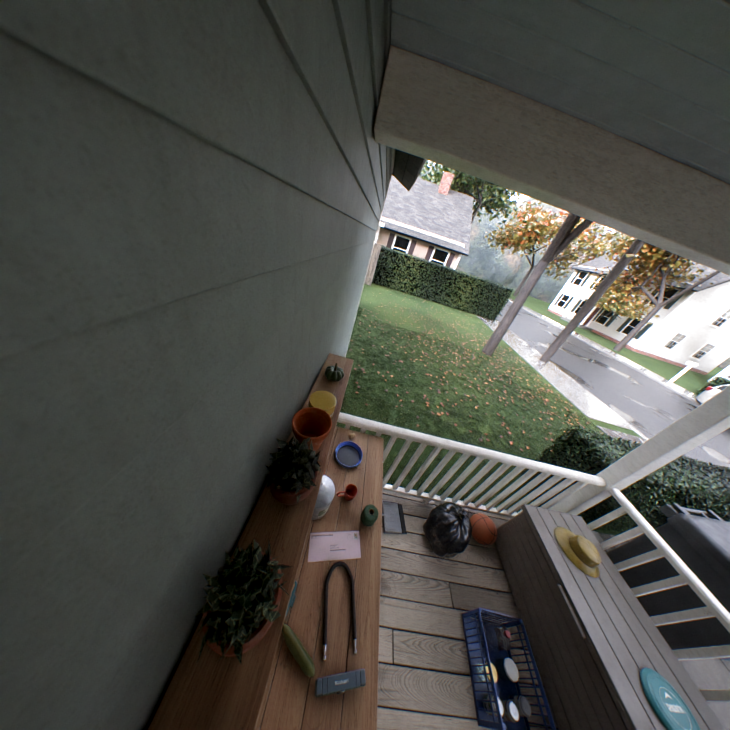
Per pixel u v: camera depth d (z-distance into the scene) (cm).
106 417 13.9
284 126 24.2
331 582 84.1
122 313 12.8
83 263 10.6
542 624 134.6
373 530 103.6
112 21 9.1
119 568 17.5
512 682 124.0
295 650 66.2
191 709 28.9
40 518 11.4
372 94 61.1
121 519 17.0
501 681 123.4
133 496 17.8
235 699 30.4
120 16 9.3
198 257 17.6
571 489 177.0
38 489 11.1
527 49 50.6
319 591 81.1
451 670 122.8
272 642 35.6
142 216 12.9
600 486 168.6
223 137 16.3
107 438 14.1
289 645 67.1
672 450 136.7
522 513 171.2
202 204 16.9
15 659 12.0
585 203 76.2
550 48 48.7
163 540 23.2
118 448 15.0
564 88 57.3
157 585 23.4
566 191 75.0
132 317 14.4
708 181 69.6
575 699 109.6
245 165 20.8
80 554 14.5
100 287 11.5
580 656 112.9
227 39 14.8
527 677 119.4
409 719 105.7
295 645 67.0
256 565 32.3
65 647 14.4
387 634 128.7
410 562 162.9
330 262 68.7
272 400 48.0
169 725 27.6
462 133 69.8
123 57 9.7
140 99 10.7
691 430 130.7
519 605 151.9
